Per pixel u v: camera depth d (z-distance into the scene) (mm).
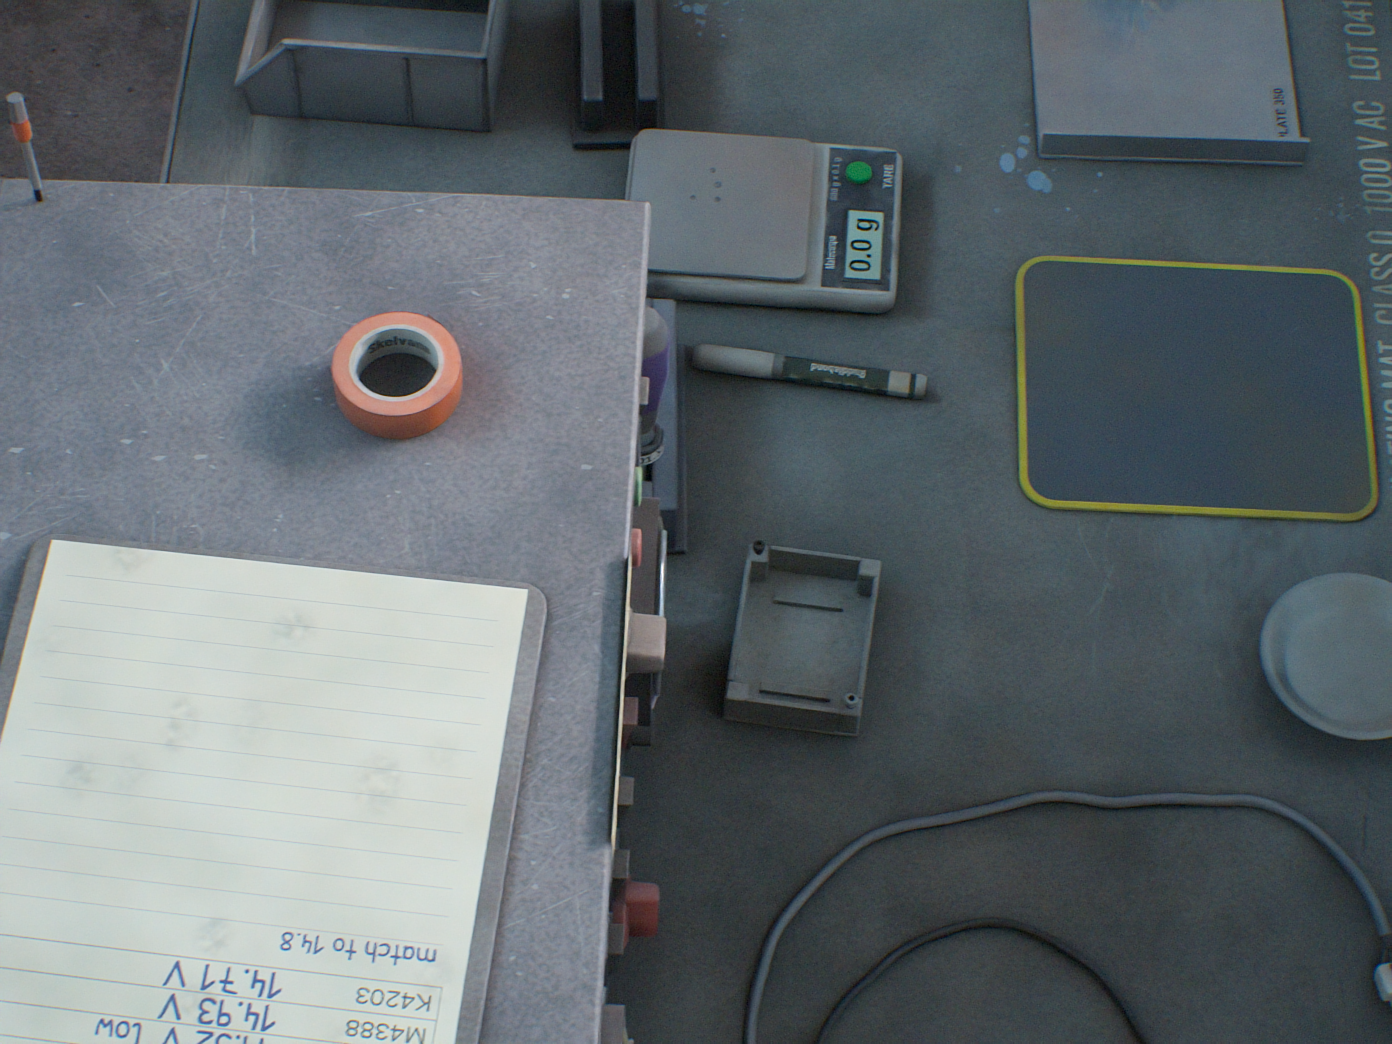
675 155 1942
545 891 1276
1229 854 1715
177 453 1392
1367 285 1922
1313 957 1681
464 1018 1243
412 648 1333
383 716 1316
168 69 3172
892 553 1820
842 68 2017
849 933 1692
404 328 1403
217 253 1451
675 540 1807
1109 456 1851
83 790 1298
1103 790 1737
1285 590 1805
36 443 1395
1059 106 1994
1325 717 1741
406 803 1294
